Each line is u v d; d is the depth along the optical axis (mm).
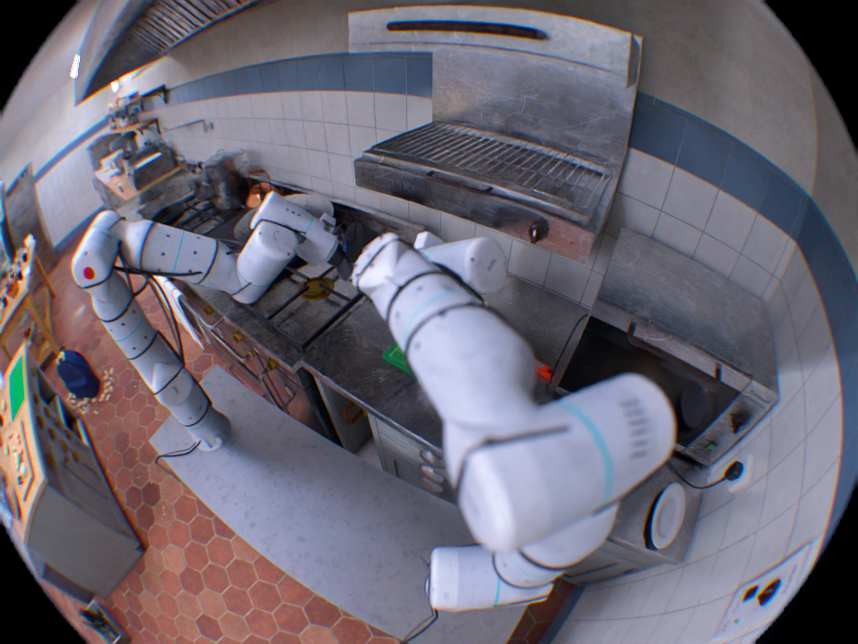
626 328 701
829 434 211
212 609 1060
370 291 526
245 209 1776
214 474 947
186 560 1230
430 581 490
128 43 1248
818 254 405
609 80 429
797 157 409
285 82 1348
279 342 1147
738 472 524
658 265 801
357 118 1287
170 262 608
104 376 1973
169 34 1270
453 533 862
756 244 680
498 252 610
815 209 403
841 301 264
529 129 894
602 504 224
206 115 1868
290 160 1679
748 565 282
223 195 1694
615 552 765
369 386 1002
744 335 623
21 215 2105
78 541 711
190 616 984
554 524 205
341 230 793
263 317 1192
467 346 305
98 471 1335
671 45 526
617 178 830
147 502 1414
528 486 204
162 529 1322
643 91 678
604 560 854
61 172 2985
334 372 1034
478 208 741
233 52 1376
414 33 553
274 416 1115
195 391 905
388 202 1488
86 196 3738
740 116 512
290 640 1028
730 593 269
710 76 506
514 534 196
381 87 1135
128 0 186
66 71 1344
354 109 1265
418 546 836
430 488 1126
